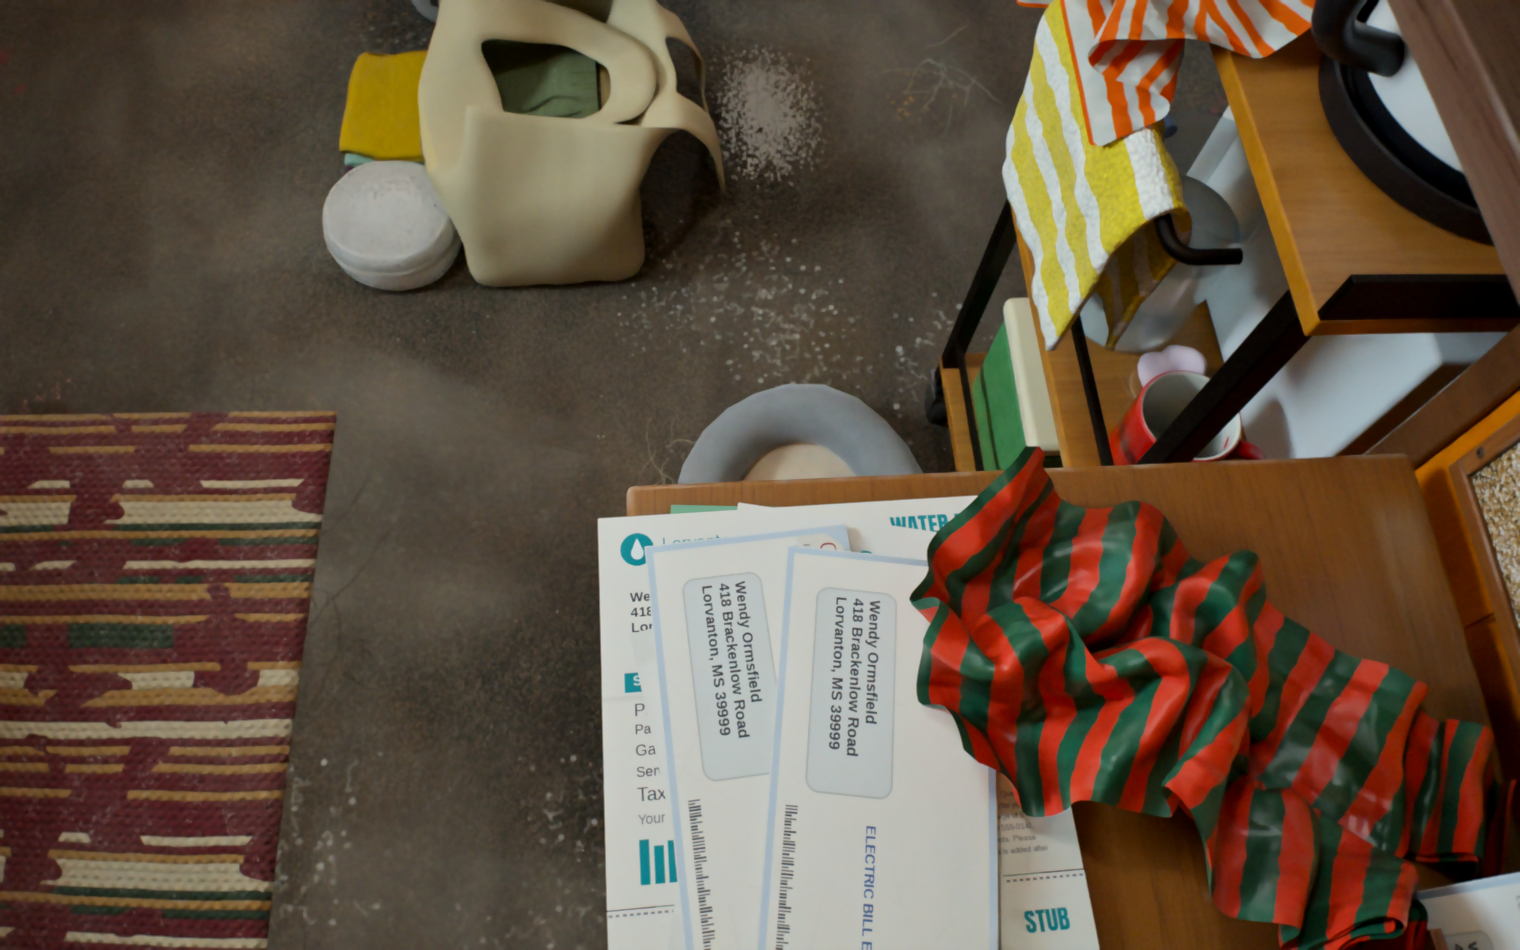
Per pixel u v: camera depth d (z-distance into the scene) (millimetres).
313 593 1304
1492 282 545
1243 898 451
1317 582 574
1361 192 609
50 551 1305
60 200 1522
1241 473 599
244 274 1484
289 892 1167
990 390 1244
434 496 1363
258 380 1418
